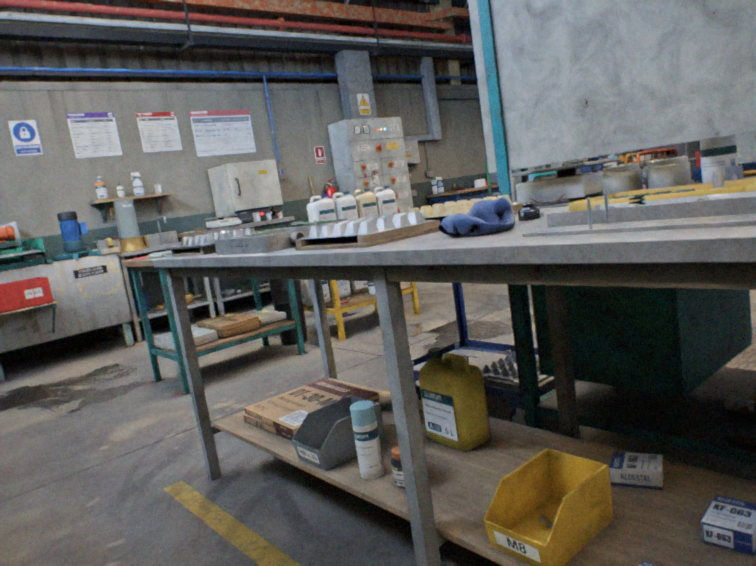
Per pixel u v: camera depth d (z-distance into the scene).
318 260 1.309
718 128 1.334
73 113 5.395
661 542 1.146
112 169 5.625
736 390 1.825
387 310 1.210
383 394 2.235
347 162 7.078
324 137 7.204
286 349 4.113
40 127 5.228
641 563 1.046
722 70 1.303
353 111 7.208
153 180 5.877
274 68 7.020
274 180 6.199
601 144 1.549
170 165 5.985
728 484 1.306
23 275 4.524
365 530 1.733
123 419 3.112
